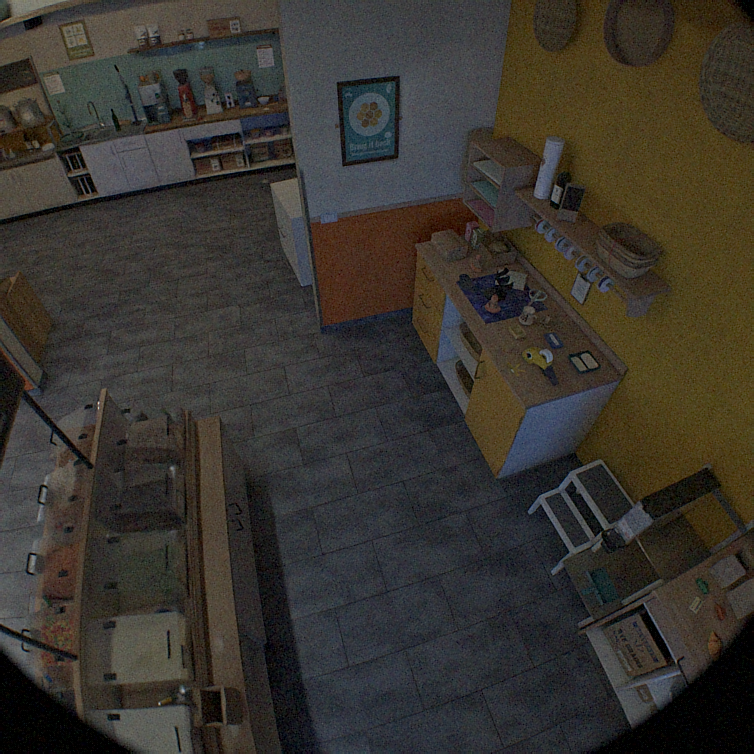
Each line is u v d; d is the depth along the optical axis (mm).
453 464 2799
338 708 1849
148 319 3916
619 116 1835
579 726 1702
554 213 2235
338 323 3704
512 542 2417
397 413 3102
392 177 2919
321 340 3660
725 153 1393
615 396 2271
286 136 5875
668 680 1482
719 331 1582
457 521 2525
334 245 3159
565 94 2134
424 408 3127
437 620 2135
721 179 1437
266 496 2672
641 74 1655
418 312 3422
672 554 1731
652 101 1643
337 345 3612
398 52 2382
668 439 1943
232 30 5092
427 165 2931
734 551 1477
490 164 2678
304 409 3149
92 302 4125
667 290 1775
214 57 5384
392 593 2245
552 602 2163
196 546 1771
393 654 2024
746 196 1355
